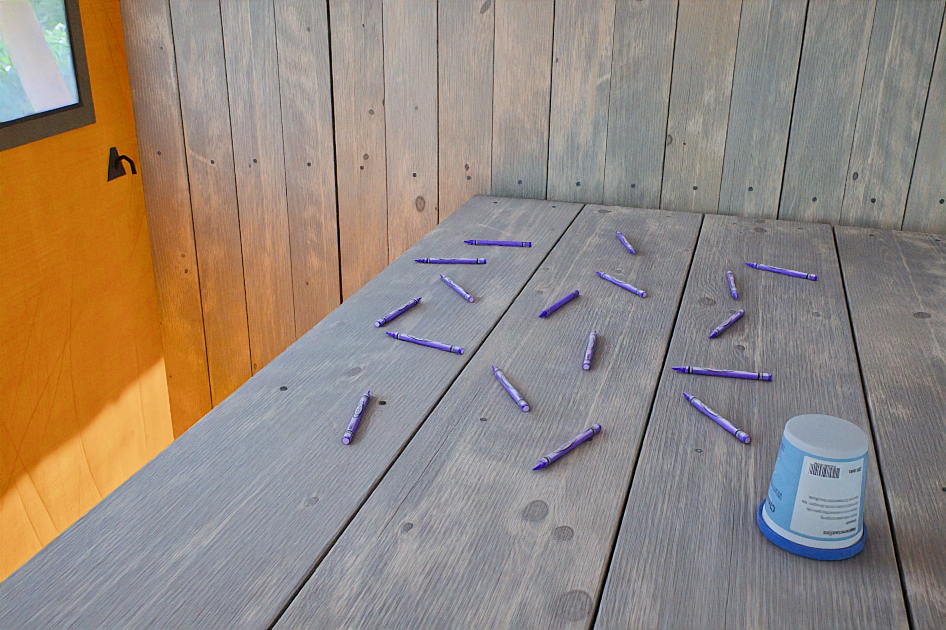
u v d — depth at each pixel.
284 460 0.802
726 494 0.760
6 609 0.623
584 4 1.514
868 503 0.751
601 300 1.169
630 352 1.022
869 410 0.908
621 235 1.406
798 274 1.257
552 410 0.892
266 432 0.847
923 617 0.627
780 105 1.513
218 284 1.834
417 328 1.079
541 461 0.791
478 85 1.595
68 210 1.621
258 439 0.835
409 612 0.622
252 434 0.843
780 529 0.695
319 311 1.812
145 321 1.905
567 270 1.274
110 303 1.774
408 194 1.691
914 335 1.080
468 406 0.898
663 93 1.541
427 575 0.658
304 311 1.819
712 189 1.582
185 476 0.776
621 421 0.873
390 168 1.680
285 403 0.900
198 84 1.692
